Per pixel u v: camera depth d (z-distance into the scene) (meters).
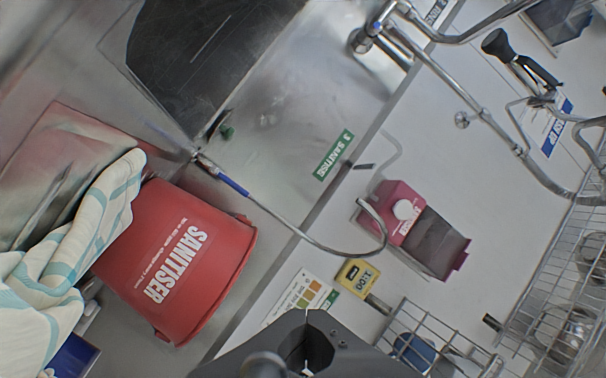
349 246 0.741
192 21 0.524
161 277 0.356
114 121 0.181
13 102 0.095
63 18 0.084
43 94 0.107
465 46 0.792
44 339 0.143
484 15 0.804
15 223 0.158
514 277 0.837
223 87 0.540
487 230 0.814
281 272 0.712
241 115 0.650
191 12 0.523
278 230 0.669
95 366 0.603
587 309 0.738
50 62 0.099
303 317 0.176
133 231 0.357
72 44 0.104
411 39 0.669
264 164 0.661
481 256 0.812
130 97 0.180
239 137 0.650
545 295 0.864
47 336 0.145
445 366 0.547
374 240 0.743
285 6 0.552
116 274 0.360
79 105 0.135
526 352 0.857
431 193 0.778
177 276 0.357
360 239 0.745
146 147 0.285
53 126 0.135
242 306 0.661
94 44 0.115
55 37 0.094
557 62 0.858
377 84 0.704
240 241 0.402
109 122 0.176
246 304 0.668
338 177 0.701
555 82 0.503
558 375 0.698
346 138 0.692
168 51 0.518
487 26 0.553
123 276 0.358
